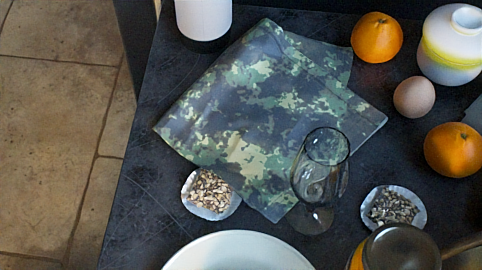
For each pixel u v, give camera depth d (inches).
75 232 63.36
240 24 30.17
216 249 23.58
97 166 67.22
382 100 27.55
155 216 25.11
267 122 26.81
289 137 26.42
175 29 30.18
